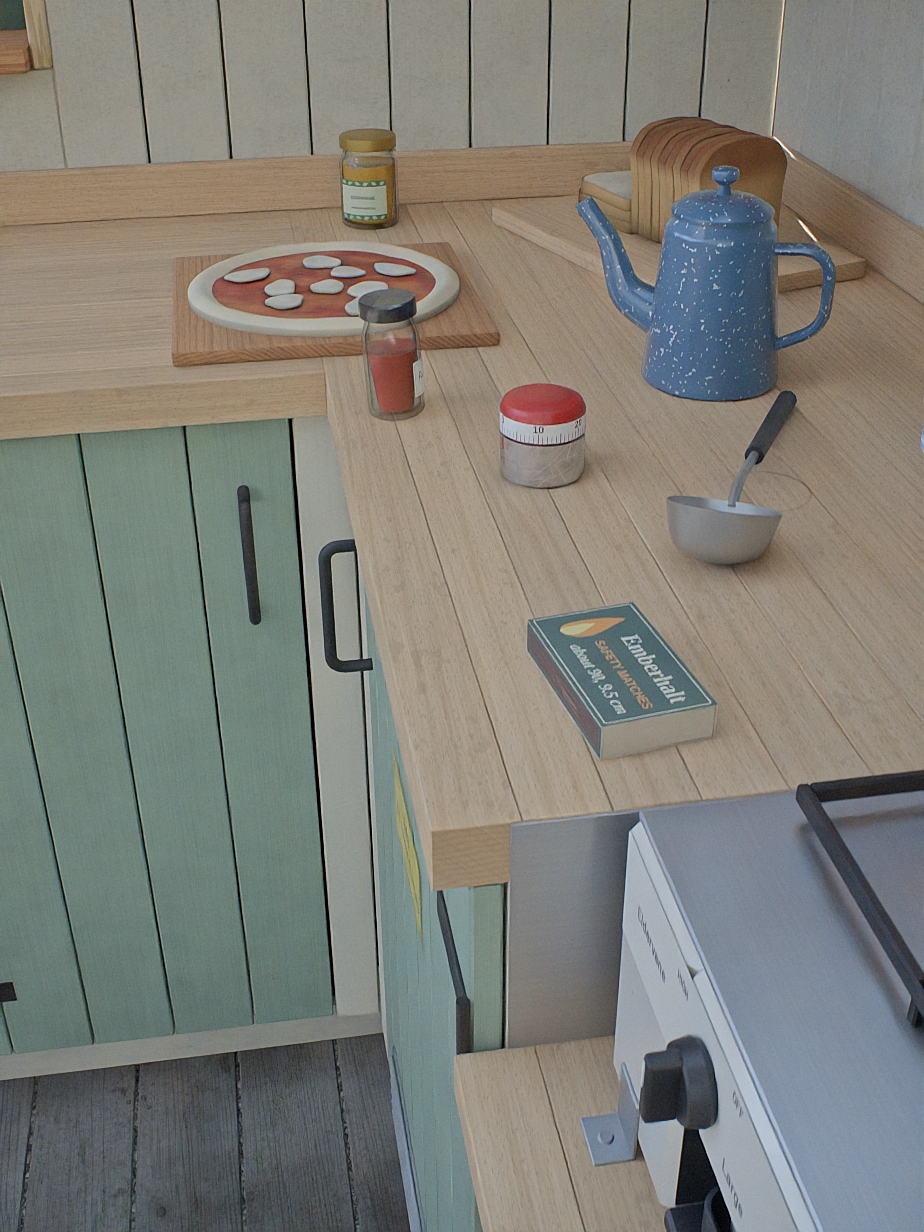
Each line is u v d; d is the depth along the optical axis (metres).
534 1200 0.690
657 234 1.444
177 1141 1.607
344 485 1.089
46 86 1.560
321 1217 1.520
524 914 0.723
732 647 0.827
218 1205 1.534
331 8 1.568
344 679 1.398
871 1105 0.510
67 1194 1.545
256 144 1.631
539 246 1.527
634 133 1.697
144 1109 1.646
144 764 1.410
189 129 1.610
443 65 1.620
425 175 1.666
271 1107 1.648
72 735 1.379
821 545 0.935
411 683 0.797
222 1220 1.517
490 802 0.705
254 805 1.459
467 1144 0.743
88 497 1.265
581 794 0.710
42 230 1.601
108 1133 1.616
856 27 1.468
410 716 0.769
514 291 1.395
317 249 1.446
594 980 0.756
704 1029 0.565
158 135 1.607
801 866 0.623
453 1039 0.859
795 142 1.658
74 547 1.276
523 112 1.662
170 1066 1.702
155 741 1.398
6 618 1.308
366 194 1.560
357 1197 1.542
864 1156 0.491
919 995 0.531
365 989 1.620
